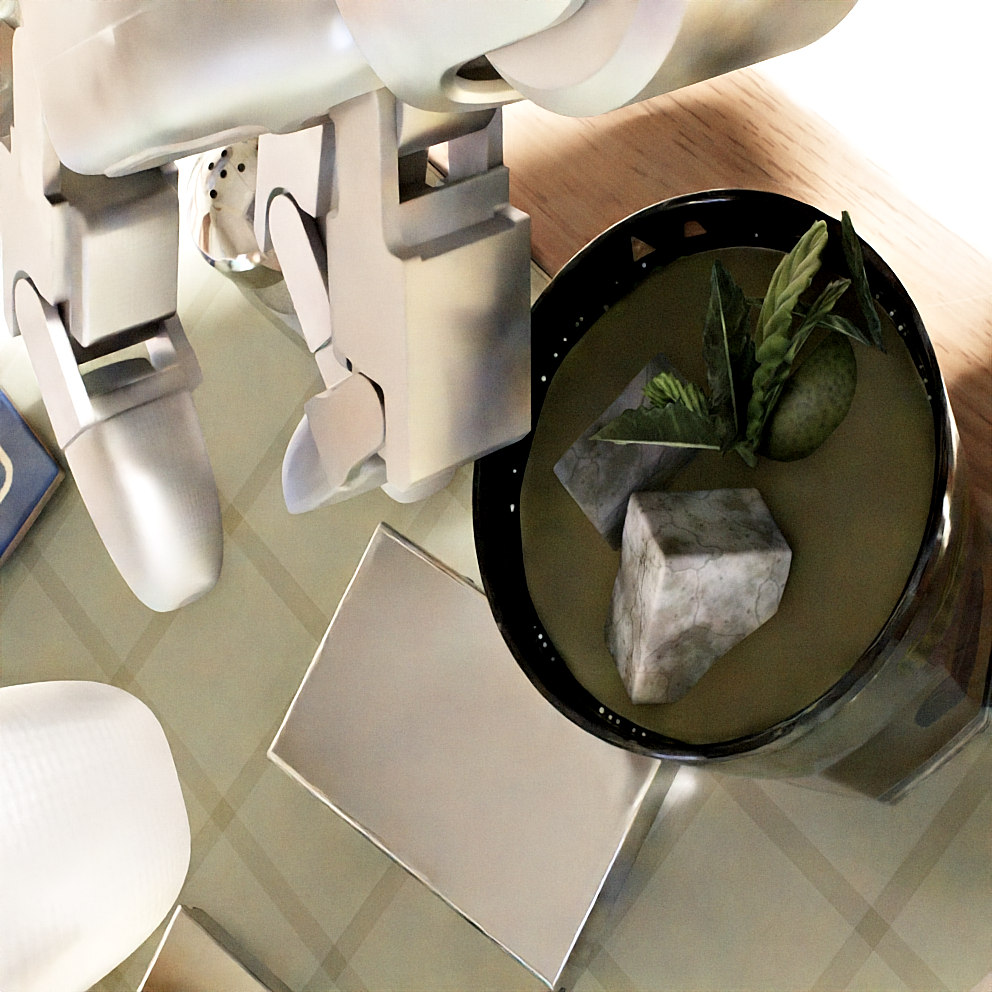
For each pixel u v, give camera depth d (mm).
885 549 313
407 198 291
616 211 480
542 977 427
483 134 299
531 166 494
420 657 460
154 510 338
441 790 449
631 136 483
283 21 266
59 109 301
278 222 374
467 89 254
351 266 299
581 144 489
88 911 142
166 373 346
